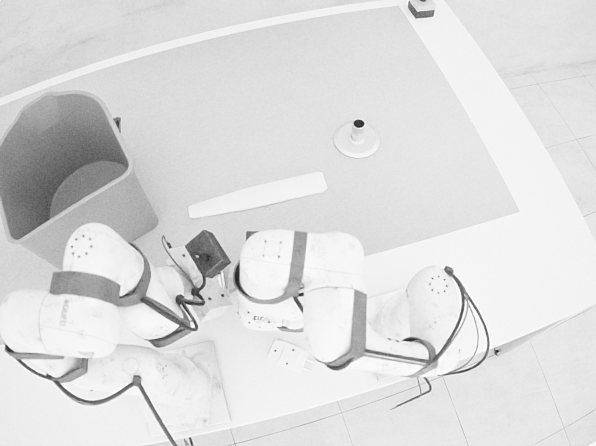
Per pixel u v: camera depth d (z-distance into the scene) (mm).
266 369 919
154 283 633
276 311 698
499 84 1276
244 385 903
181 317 695
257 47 1340
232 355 932
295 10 1586
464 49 1343
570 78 2355
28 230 885
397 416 1574
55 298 482
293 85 1264
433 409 1581
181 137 1187
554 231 1053
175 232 1060
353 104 1230
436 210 1080
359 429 1556
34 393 879
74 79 1310
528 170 1135
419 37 1361
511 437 1514
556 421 1528
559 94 2290
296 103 1233
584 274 999
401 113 1215
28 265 1021
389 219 1070
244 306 714
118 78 1300
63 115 984
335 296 564
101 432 849
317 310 563
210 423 856
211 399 879
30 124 944
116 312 509
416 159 1146
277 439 1543
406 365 596
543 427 1522
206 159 1152
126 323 611
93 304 479
